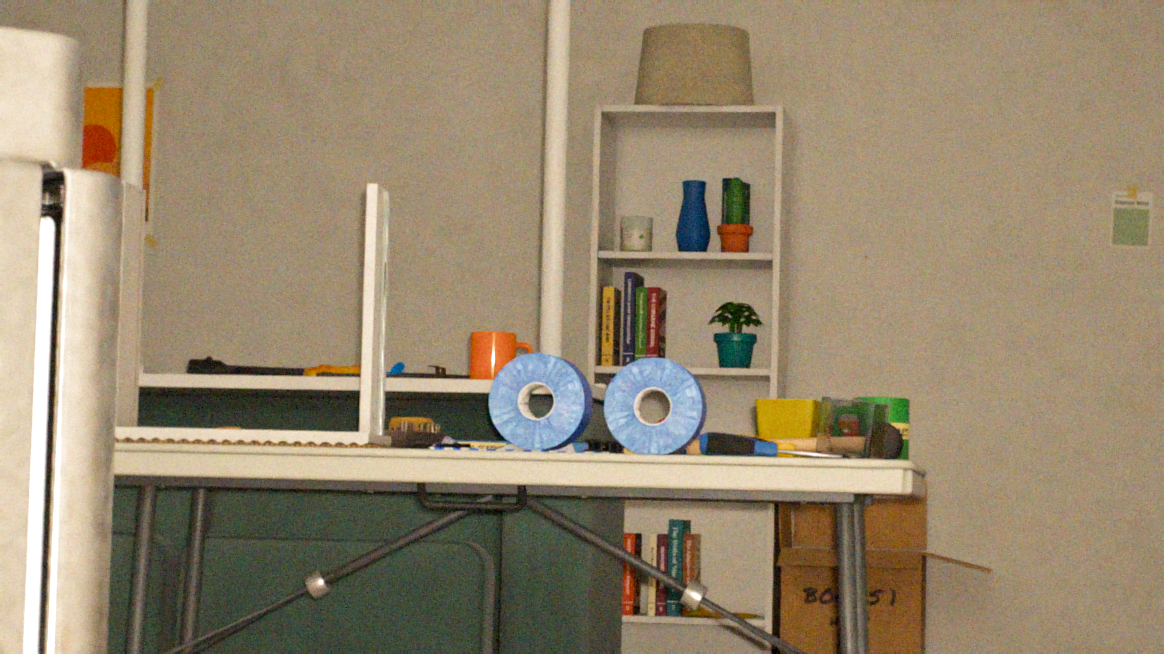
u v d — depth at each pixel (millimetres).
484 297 7070
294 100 7185
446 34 7134
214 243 7192
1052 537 6805
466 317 7074
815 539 6871
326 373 4841
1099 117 6859
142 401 5087
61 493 1843
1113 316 6819
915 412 6879
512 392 3834
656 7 7053
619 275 6997
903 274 6907
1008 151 6888
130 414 4024
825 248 6942
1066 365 6829
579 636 4666
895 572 6506
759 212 6953
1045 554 6805
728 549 6905
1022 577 6809
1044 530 6809
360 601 4667
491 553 4836
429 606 4649
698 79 6705
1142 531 6772
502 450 3813
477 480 3746
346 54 7172
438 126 7120
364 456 3775
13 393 1826
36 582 1848
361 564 4061
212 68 7226
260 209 7179
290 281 7153
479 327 7066
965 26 6926
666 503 6938
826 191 6952
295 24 7199
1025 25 6903
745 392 6926
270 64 7202
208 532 4928
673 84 6715
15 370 1827
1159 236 6816
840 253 6935
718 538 6911
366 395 3913
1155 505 6772
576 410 3816
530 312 7048
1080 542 6793
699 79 6705
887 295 6910
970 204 6893
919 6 6948
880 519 6852
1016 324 6855
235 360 7161
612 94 7055
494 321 7061
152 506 3981
